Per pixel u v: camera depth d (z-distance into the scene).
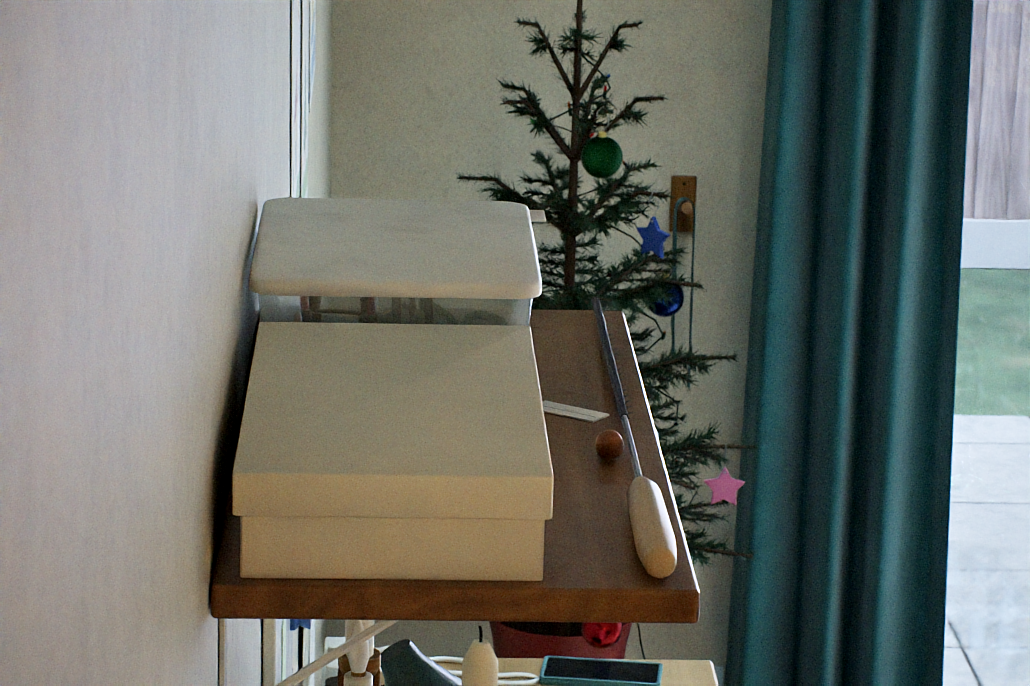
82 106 0.947
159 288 1.269
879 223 4.691
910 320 4.654
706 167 4.749
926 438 4.785
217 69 1.663
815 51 4.607
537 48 4.308
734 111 4.726
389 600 1.654
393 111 4.707
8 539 0.778
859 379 4.783
